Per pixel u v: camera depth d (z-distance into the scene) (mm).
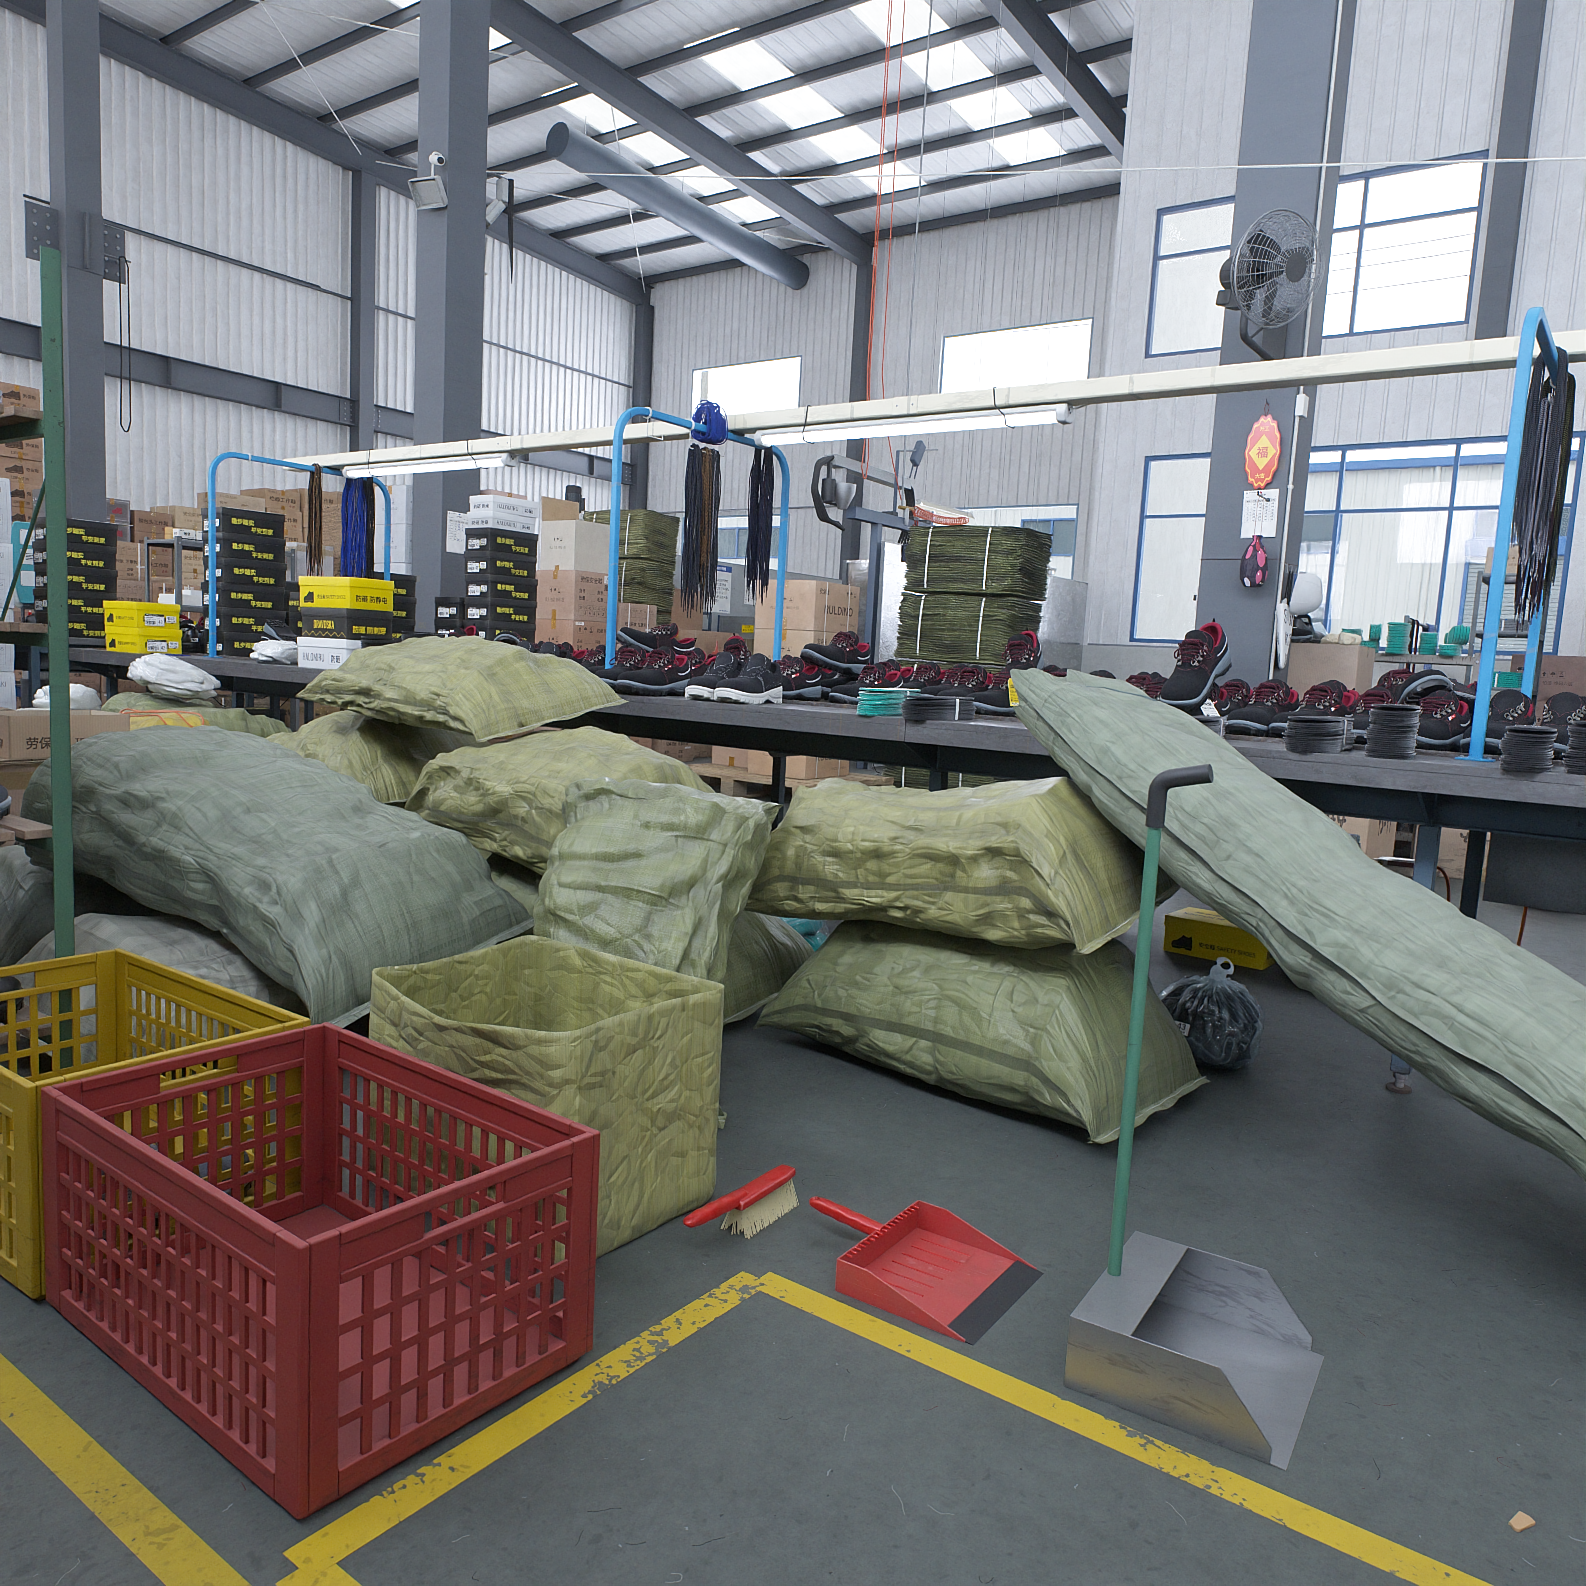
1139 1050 1553
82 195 11971
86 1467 1262
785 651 7398
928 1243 1842
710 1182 1933
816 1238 1846
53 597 2043
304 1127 1804
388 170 21290
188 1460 1281
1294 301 5198
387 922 2488
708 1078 1902
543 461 24972
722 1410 1414
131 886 2473
